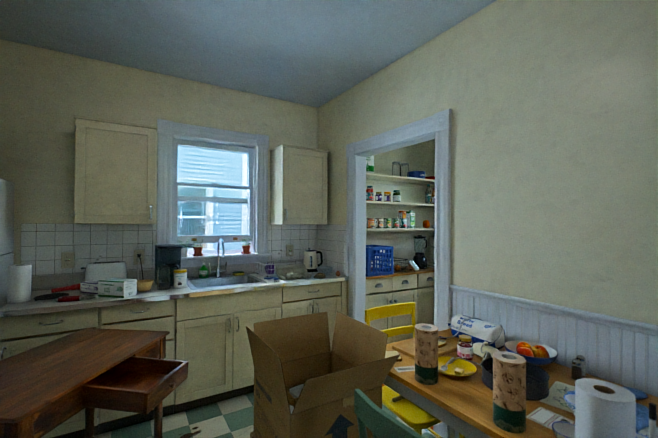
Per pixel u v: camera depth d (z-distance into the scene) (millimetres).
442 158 2183
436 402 1257
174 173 2984
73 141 2535
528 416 1141
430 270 3594
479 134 1973
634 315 1360
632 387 1361
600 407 835
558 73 1611
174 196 2947
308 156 3257
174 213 2946
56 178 2480
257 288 2628
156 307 2290
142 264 2769
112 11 2009
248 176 3346
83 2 1928
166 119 2875
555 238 1615
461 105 2082
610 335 1423
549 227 1639
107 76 2651
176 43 2366
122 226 2695
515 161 1787
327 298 3023
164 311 2316
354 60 2599
